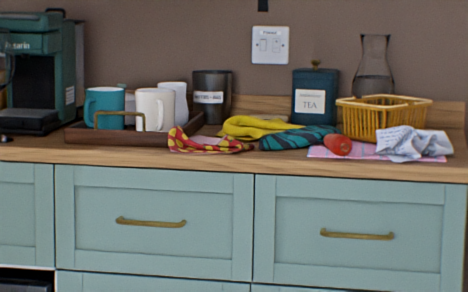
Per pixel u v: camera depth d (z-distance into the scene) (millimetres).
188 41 2620
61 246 2226
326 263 2128
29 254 2244
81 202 2208
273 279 2148
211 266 2169
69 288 2239
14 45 2320
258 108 2596
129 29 2644
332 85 2448
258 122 2362
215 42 2607
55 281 2268
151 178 2162
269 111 2592
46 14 2317
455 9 2482
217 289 2175
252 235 2141
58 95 2416
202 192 2153
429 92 2527
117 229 2203
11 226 2248
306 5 2548
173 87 2391
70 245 2222
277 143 2198
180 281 2188
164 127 2275
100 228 2210
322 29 2550
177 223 2133
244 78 2608
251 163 2110
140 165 2156
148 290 2205
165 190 2167
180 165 2140
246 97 2597
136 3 2629
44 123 2327
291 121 2485
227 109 2541
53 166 2201
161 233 2185
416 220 2077
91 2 2651
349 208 2099
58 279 2240
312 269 2128
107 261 2212
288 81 2588
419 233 2081
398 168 2055
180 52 2628
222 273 2167
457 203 2049
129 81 2667
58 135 2357
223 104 2528
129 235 2200
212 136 2366
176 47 2628
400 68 2530
